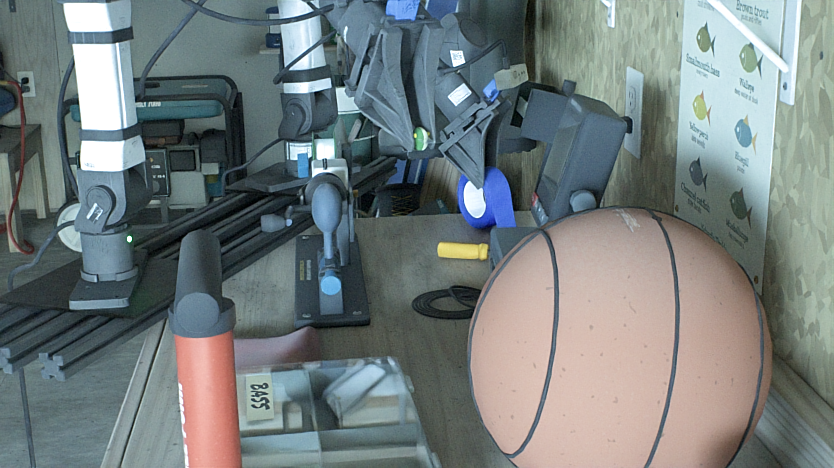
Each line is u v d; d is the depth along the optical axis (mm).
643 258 838
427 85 1182
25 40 5150
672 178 1415
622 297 821
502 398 862
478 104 1682
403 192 2319
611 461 831
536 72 2236
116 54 1336
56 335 1332
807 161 1025
